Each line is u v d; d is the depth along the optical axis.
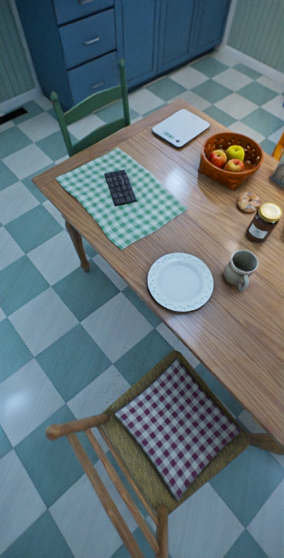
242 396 0.774
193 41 2.684
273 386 0.786
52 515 1.238
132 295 1.727
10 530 1.215
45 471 1.312
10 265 1.821
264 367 0.810
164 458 0.935
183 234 1.023
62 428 0.579
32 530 1.215
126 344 1.590
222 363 0.815
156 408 1.002
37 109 2.577
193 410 1.001
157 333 1.619
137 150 1.228
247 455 1.344
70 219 1.053
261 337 0.850
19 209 2.035
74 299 1.714
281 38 2.563
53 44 2.022
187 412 0.998
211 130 1.292
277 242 1.009
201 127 1.274
